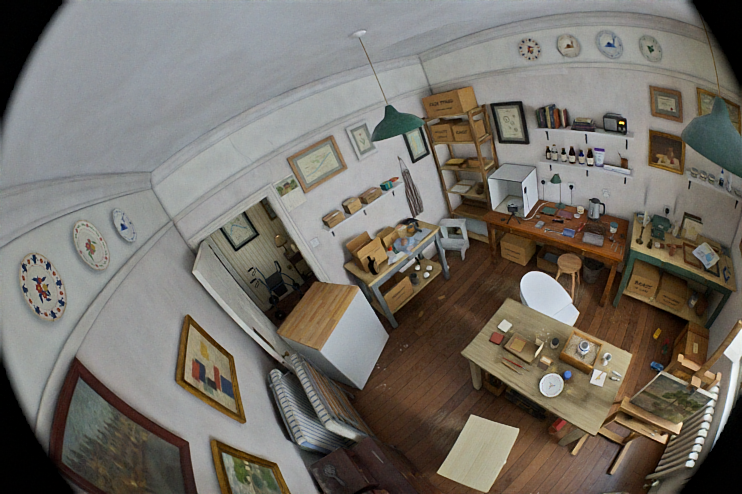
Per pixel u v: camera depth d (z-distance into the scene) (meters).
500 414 1.606
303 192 2.469
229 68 0.796
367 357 2.477
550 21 1.198
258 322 2.051
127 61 0.262
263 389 1.498
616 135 1.301
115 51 0.191
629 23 0.562
